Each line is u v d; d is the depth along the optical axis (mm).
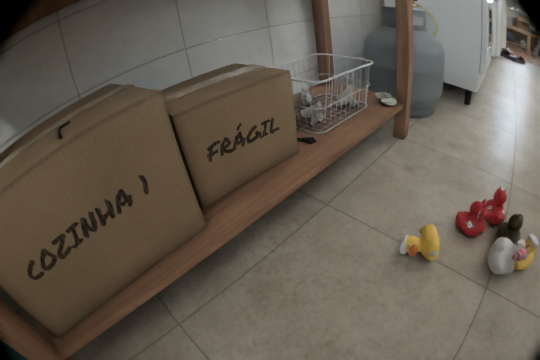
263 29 780
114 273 383
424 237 516
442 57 867
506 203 606
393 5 1090
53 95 448
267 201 538
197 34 644
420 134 935
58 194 280
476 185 684
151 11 525
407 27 660
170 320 502
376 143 913
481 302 420
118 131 318
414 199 682
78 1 381
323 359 414
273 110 552
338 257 582
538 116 1031
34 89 405
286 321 483
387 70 948
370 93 920
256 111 525
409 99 829
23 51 341
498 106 1124
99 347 445
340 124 748
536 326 322
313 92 967
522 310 366
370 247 589
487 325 377
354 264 561
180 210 444
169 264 443
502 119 1002
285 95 555
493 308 399
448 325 407
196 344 459
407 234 598
